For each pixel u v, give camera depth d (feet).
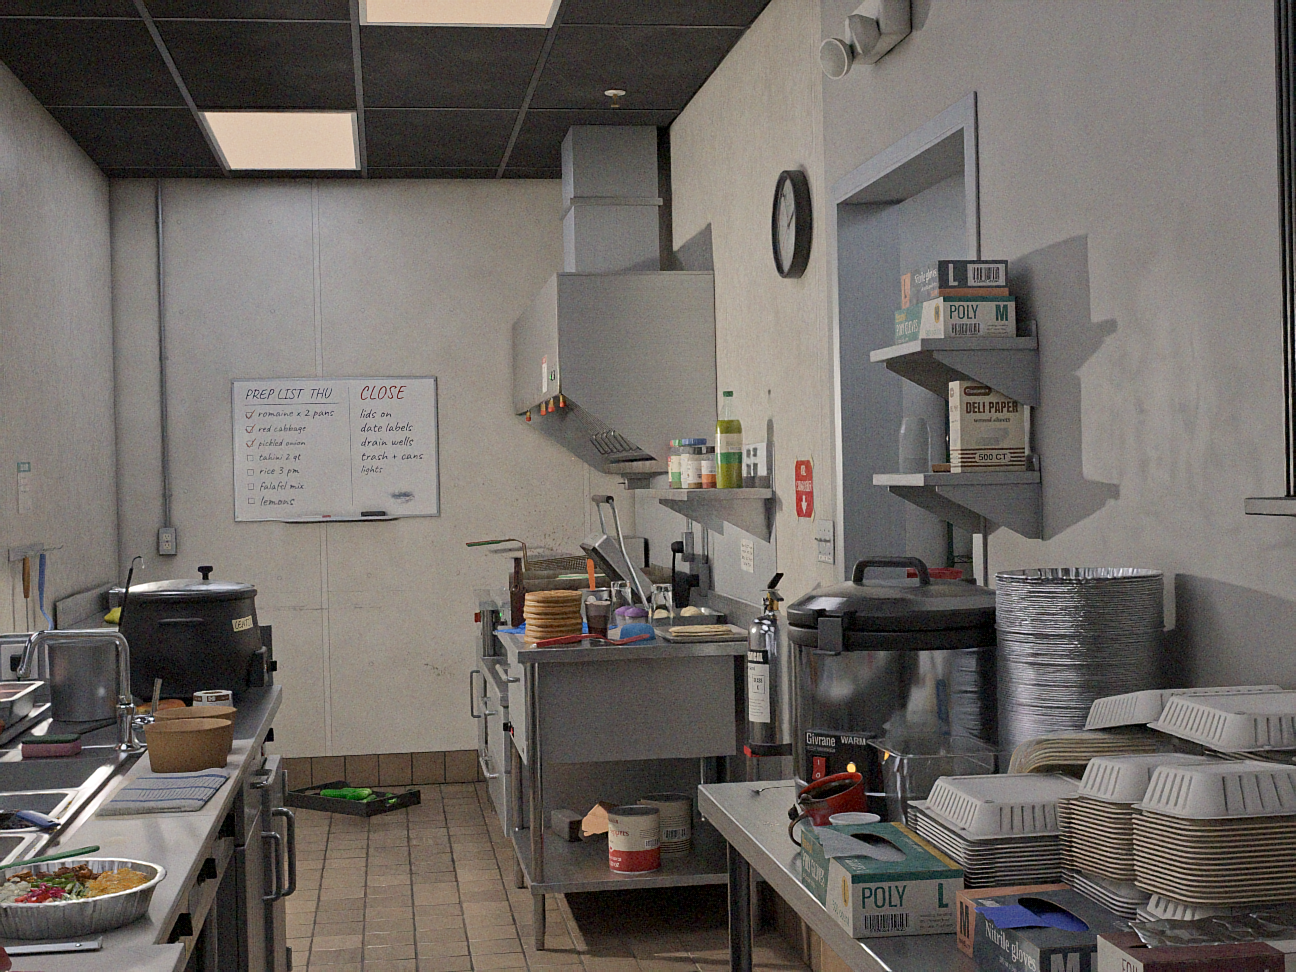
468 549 26.134
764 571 17.490
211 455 25.565
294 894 19.282
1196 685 8.206
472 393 26.125
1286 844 5.625
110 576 24.577
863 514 14.413
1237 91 7.671
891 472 14.446
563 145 23.240
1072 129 9.506
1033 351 10.100
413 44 17.986
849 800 8.057
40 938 6.133
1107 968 5.368
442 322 26.050
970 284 10.108
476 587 26.157
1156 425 8.564
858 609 8.563
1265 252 7.465
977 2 10.949
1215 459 7.963
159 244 25.359
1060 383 9.766
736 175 18.435
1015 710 8.203
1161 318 8.479
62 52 17.932
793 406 16.136
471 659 26.154
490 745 22.017
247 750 10.401
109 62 18.405
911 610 8.478
